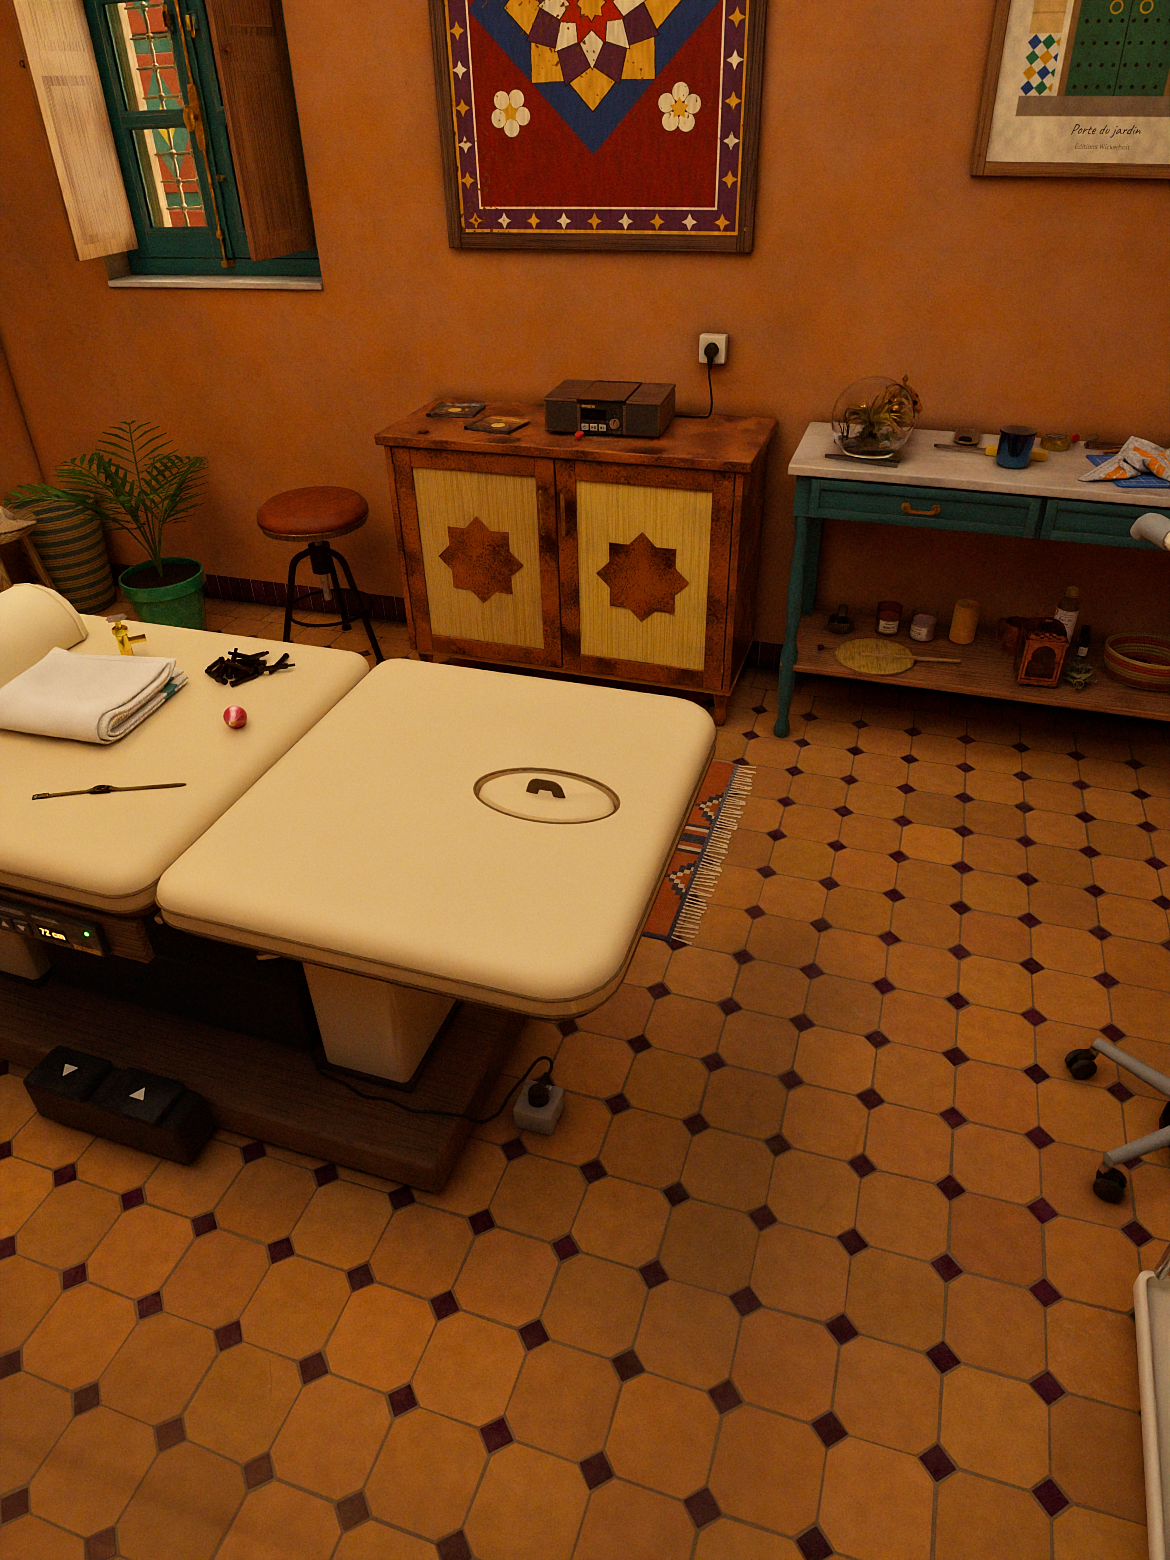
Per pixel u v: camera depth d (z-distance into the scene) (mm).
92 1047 1883
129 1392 1462
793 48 2317
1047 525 2331
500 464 2702
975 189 2358
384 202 2811
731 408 2825
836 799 2652
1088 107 2194
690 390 2833
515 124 2585
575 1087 1908
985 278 2453
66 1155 1803
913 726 2945
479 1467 1374
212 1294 1586
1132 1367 1455
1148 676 2577
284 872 1330
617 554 2744
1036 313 2459
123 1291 1591
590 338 2841
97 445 3597
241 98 2632
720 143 2464
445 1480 1361
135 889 1349
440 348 2996
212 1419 1430
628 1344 1509
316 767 1536
